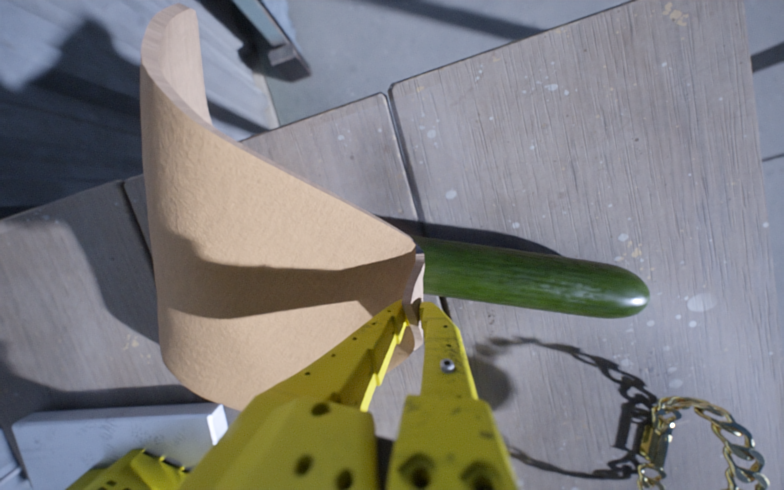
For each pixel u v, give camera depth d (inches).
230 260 4.06
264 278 4.40
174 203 3.60
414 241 4.84
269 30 30.72
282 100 39.01
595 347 6.18
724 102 5.27
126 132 17.91
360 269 4.79
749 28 32.96
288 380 3.04
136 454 6.90
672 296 5.87
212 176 3.33
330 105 38.53
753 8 32.64
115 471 6.48
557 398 6.43
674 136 5.43
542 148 5.67
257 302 4.63
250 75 37.64
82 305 7.26
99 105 16.67
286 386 2.92
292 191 3.67
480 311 6.29
